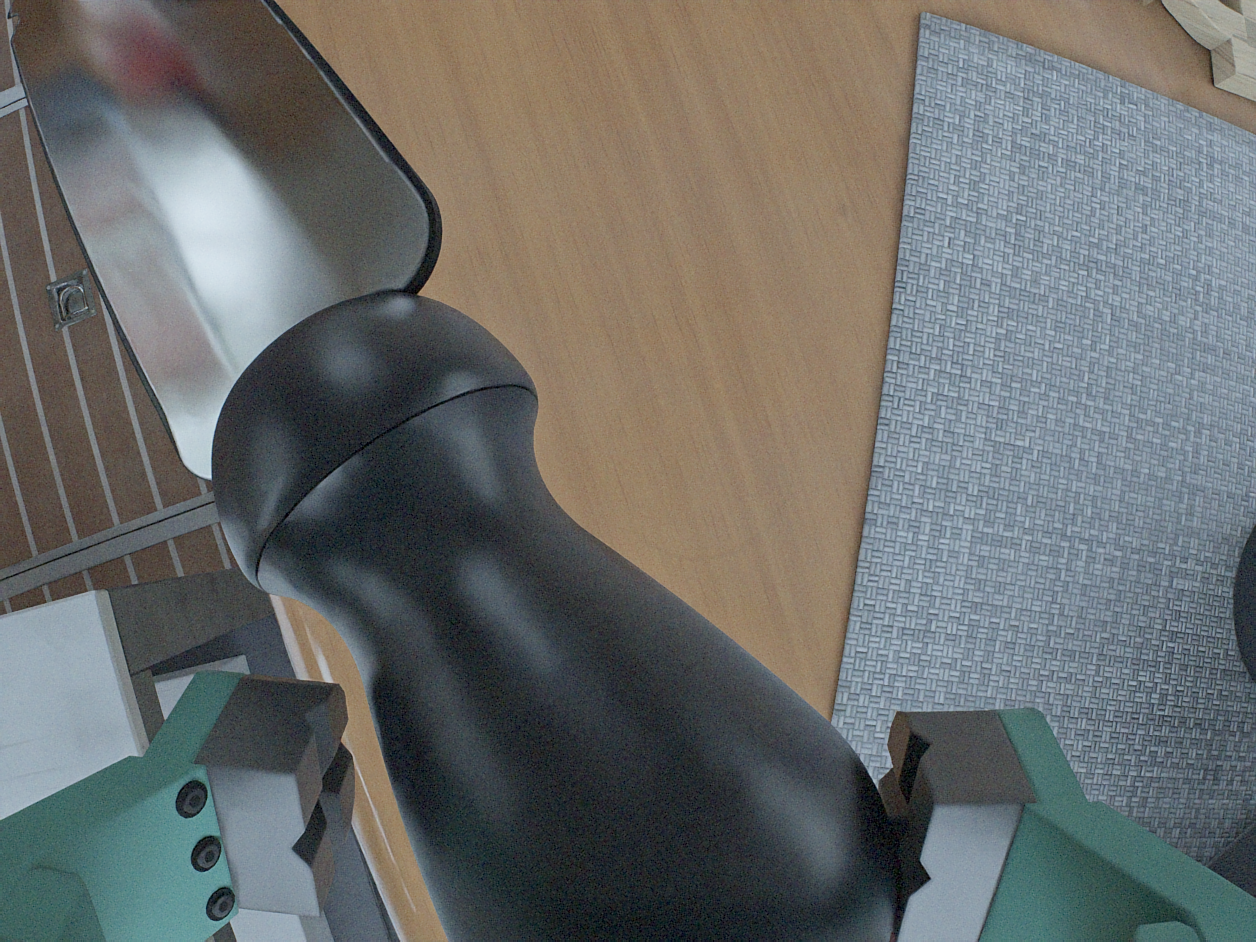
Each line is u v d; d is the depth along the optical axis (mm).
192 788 86
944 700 305
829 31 309
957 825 88
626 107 300
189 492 1173
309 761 92
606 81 299
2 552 1140
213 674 100
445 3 294
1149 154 320
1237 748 319
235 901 93
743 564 300
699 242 301
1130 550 315
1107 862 78
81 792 81
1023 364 311
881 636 303
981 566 307
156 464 1169
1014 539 309
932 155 309
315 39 289
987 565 307
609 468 296
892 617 303
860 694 301
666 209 300
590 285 297
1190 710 316
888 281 308
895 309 306
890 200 309
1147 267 319
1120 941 77
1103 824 83
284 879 93
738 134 304
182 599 564
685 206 301
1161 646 316
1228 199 324
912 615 304
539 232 296
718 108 303
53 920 66
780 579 302
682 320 300
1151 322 318
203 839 88
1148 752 314
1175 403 318
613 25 300
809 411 304
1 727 423
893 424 305
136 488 1165
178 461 1172
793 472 303
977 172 311
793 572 302
